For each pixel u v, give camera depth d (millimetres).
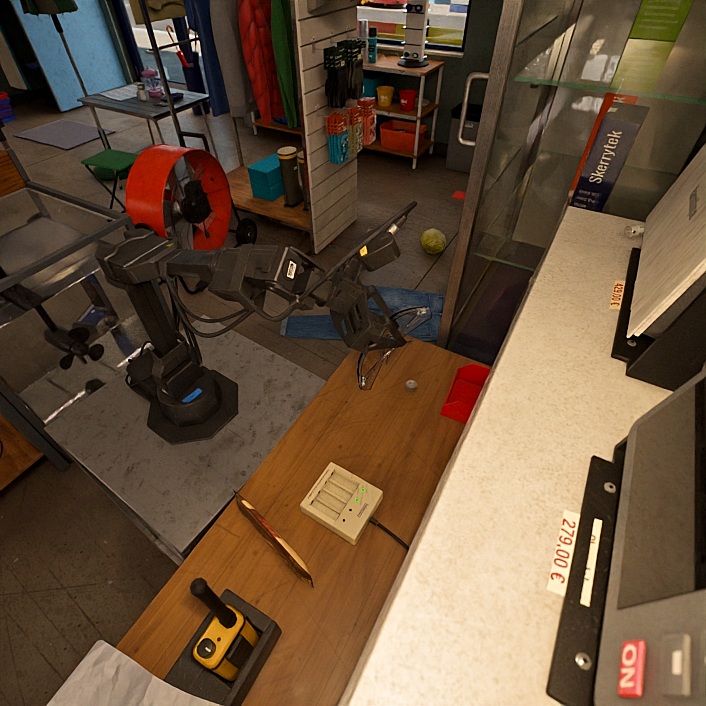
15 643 1333
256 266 507
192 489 853
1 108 4907
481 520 300
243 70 2480
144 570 1480
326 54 2036
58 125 4720
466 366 877
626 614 207
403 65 3423
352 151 2472
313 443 804
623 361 406
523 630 254
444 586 271
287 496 730
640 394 379
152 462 897
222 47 2253
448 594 268
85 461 899
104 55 5205
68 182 3696
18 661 1300
